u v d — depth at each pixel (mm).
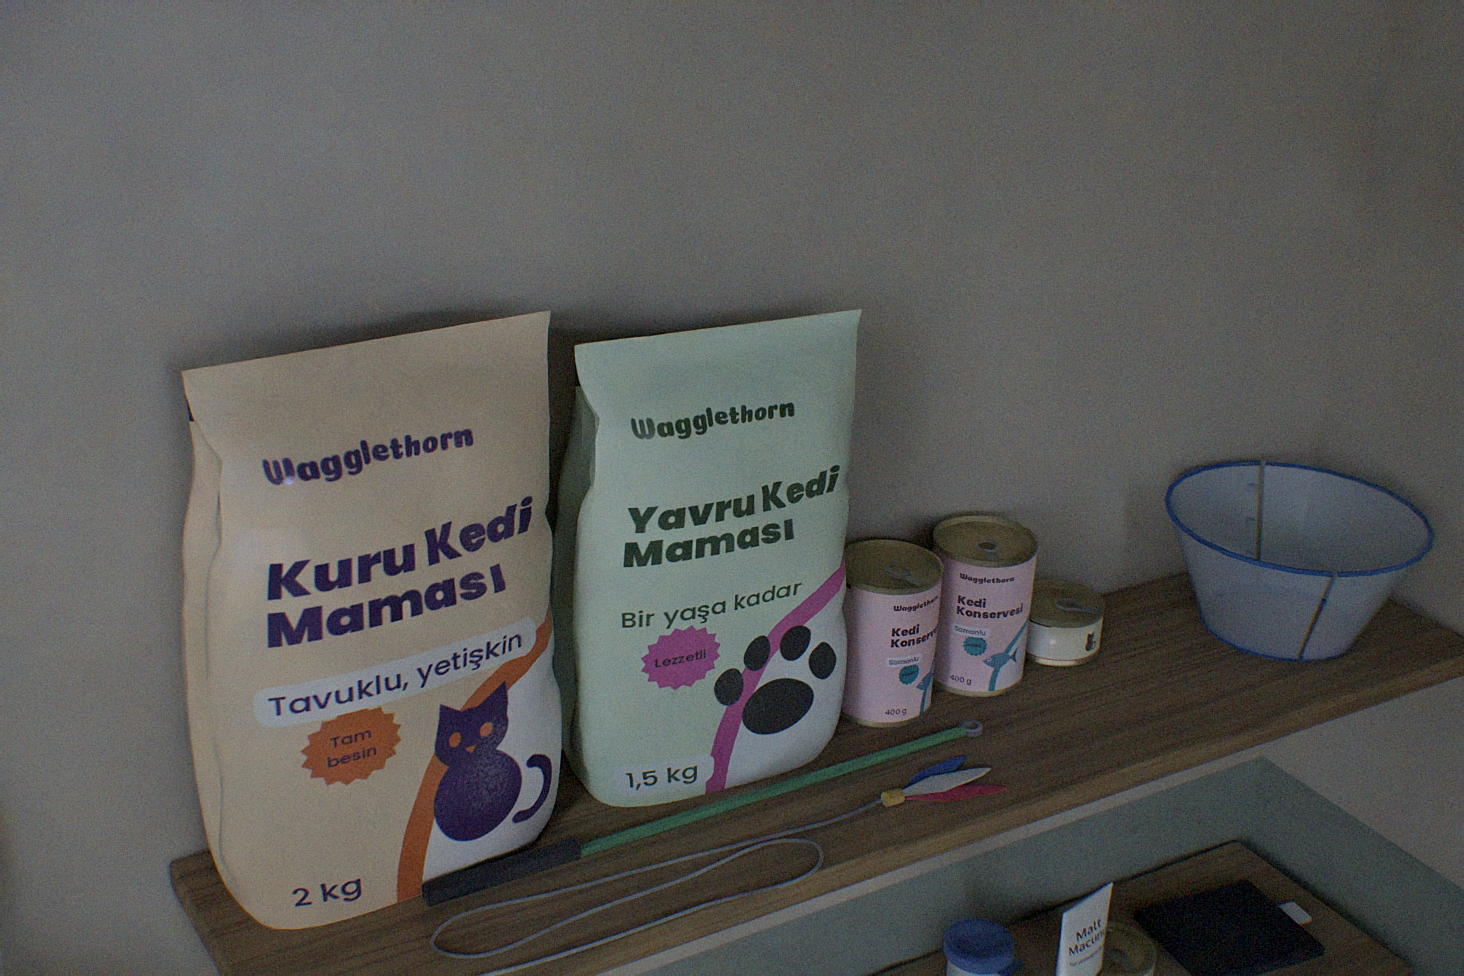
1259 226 1486
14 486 1060
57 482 1072
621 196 1186
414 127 1099
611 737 1229
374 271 1120
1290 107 1453
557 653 1248
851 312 1225
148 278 1054
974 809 1271
